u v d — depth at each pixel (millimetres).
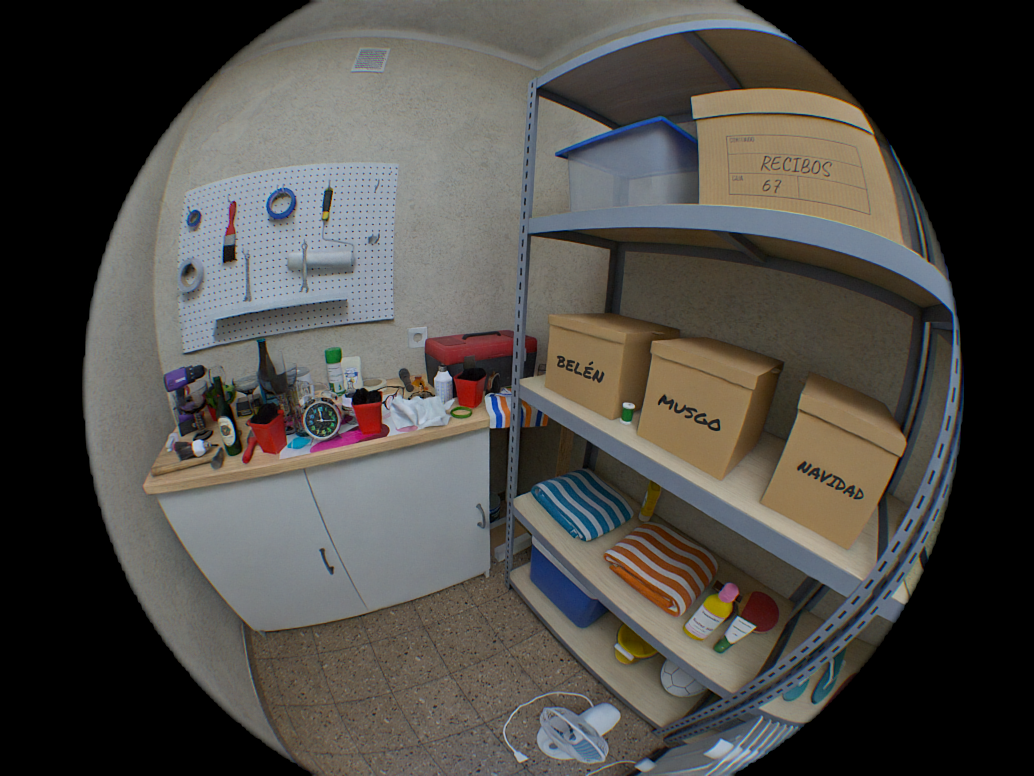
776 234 292
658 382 570
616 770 382
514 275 1403
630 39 320
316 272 913
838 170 185
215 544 537
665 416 566
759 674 554
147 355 487
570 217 610
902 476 291
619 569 761
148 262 405
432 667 829
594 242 912
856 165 147
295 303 831
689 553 748
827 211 235
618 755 455
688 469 512
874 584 152
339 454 718
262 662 558
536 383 895
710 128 349
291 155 689
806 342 539
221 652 358
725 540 777
